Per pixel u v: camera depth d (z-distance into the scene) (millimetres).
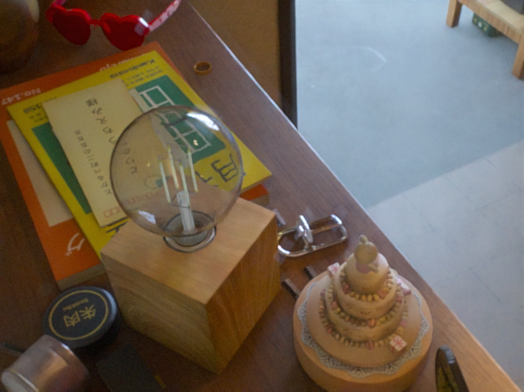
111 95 780
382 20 2577
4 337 597
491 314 1682
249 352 574
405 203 1943
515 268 1772
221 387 554
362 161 2067
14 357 583
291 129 764
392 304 507
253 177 684
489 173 2008
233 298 527
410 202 1944
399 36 2501
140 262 514
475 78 2313
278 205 686
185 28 912
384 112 2217
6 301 623
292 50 1322
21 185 700
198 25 915
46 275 640
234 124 775
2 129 761
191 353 561
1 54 821
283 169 721
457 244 1834
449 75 2331
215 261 512
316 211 678
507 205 1920
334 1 2684
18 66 857
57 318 582
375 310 496
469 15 2569
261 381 556
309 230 633
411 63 2388
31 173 711
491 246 1824
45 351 522
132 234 534
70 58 876
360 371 512
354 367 515
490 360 559
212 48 878
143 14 940
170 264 512
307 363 533
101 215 655
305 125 2193
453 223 1884
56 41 904
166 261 514
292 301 607
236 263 510
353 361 509
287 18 1266
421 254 1816
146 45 860
